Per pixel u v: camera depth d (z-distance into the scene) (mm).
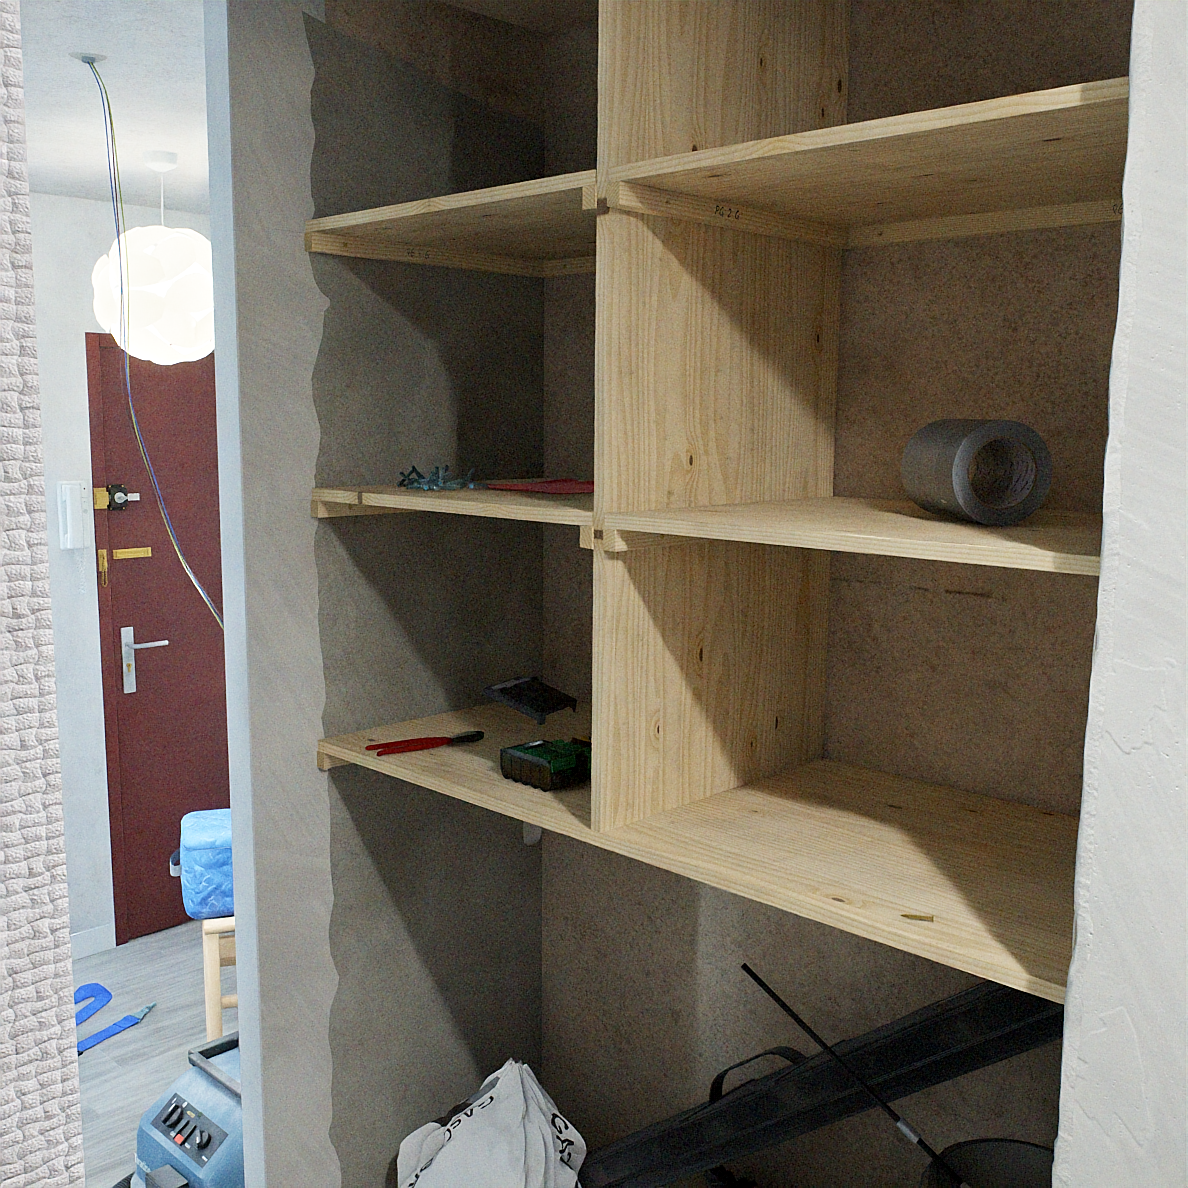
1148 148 970
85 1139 3156
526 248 2032
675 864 1474
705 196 1528
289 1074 2024
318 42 1855
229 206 1790
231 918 2764
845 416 1828
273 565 1899
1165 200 965
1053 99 1074
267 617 1902
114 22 2129
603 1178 2090
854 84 1762
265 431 1864
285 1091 2022
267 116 1809
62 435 3971
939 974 1811
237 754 1932
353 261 1941
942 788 1760
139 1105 3314
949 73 1662
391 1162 2203
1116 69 1512
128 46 2270
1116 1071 1063
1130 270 988
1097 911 1061
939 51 1668
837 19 1729
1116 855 1045
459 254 2063
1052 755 1658
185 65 2395
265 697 1915
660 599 1592
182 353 3351
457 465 2137
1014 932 1270
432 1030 2239
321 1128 2083
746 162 1318
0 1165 209
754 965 2053
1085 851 1062
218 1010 2759
